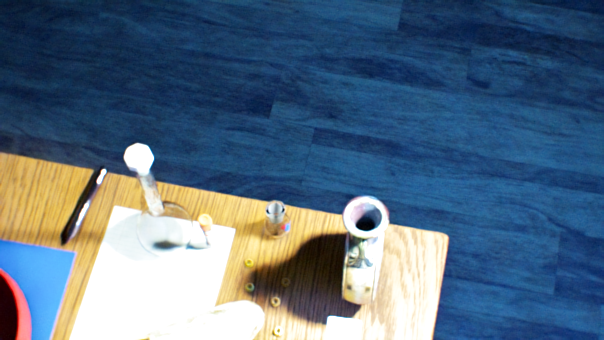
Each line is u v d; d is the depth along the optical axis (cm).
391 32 233.9
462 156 217.0
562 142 218.2
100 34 235.5
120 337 121.2
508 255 205.2
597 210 209.8
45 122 223.7
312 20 236.1
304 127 221.5
